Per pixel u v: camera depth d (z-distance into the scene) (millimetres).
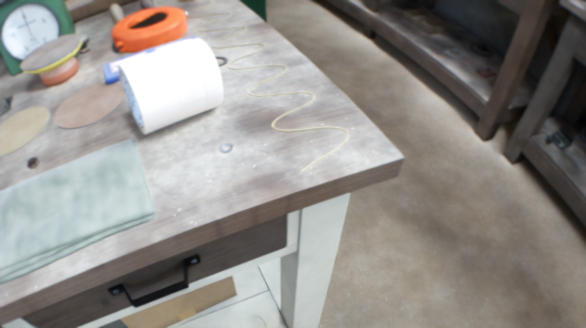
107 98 518
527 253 1246
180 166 427
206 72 400
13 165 468
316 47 2021
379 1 1817
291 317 877
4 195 402
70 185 410
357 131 438
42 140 487
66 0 767
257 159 423
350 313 1193
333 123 447
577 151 1249
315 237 577
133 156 420
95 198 405
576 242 1252
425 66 1692
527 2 927
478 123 1526
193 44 396
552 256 1230
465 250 1273
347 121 448
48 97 550
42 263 372
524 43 1055
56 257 374
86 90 540
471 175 1449
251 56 544
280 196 394
